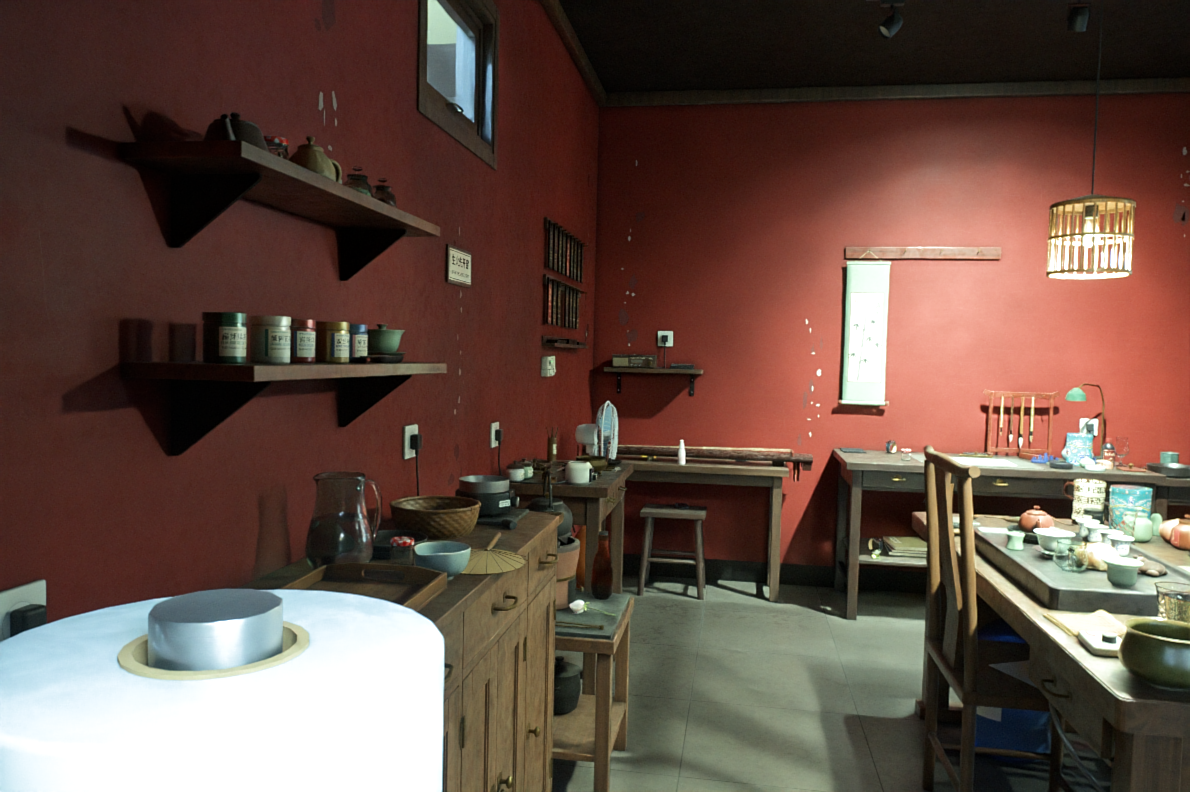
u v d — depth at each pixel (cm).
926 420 476.8
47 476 108.8
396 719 19.4
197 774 16.6
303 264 170.2
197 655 20.3
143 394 125.8
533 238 354.3
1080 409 463.5
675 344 497.7
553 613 226.6
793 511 490.8
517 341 334.3
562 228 402.5
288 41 162.0
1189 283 452.0
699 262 493.4
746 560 496.5
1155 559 227.1
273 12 156.7
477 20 282.7
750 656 372.5
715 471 455.7
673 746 284.5
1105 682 151.4
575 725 261.0
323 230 177.8
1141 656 148.9
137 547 125.5
